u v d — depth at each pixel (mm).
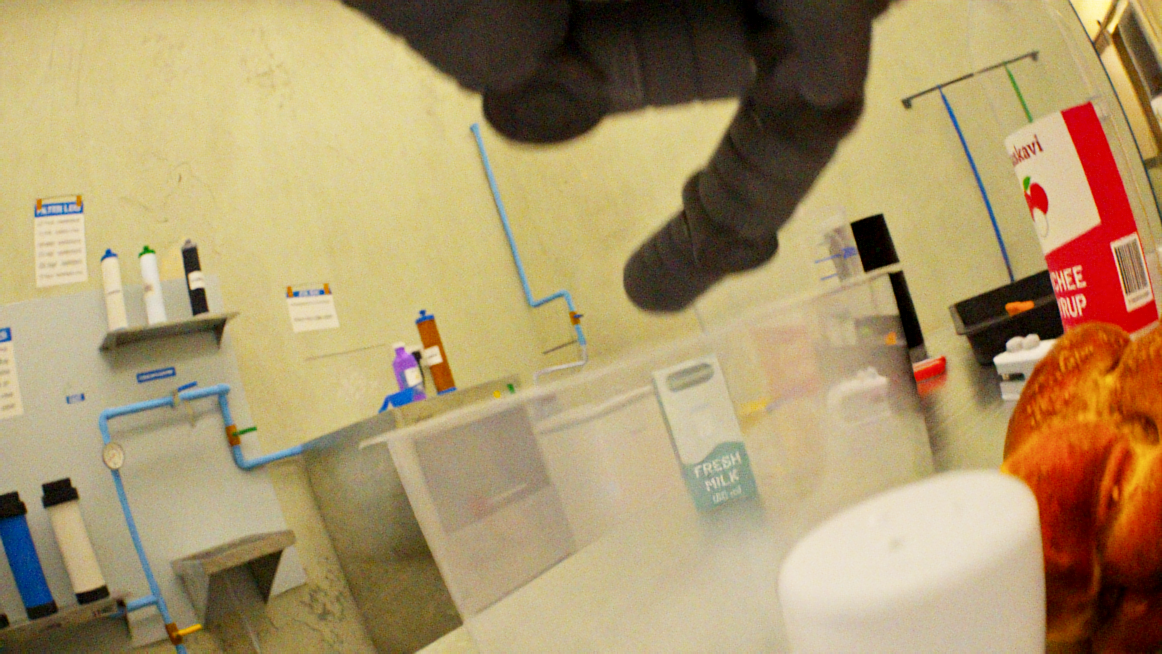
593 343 3501
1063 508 121
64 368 1476
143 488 1610
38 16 1444
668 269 132
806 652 108
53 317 1473
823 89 86
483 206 3306
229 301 2062
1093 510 117
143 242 1819
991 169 2309
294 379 2203
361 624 2094
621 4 83
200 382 1884
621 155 3262
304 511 2076
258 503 1932
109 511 1487
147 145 1881
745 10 81
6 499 1123
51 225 1515
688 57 83
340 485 2001
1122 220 234
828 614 101
